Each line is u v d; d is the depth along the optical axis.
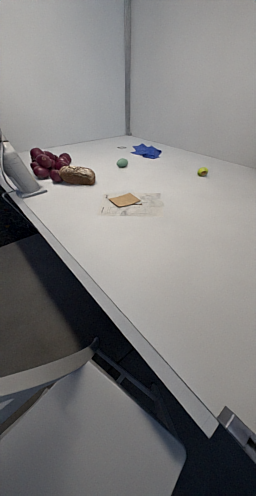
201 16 0.706
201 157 1.062
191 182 0.801
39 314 1.001
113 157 1.049
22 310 1.018
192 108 0.965
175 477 0.371
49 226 0.554
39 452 0.395
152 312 0.352
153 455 0.393
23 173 0.611
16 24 0.721
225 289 0.392
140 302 0.368
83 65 0.950
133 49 0.987
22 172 0.606
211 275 0.420
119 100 1.214
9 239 1.473
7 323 0.963
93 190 0.736
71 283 1.155
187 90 0.923
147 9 0.820
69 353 0.860
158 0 0.770
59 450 0.397
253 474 0.600
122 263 0.445
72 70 0.940
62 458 0.389
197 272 0.426
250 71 0.708
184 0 0.711
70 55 0.889
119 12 0.869
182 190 0.742
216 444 0.649
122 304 0.364
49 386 0.767
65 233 0.530
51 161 0.779
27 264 1.269
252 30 0.635
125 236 0.522
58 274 1.207
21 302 1.054
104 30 0.889
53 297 1.080
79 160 1.005
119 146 1.222
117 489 0.360
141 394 0.750
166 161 1.005
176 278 0.413
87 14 0.813
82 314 1.003
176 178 0.832
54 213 0.608
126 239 0.512
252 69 0.700
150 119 1.215
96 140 1.336
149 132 1.298
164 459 0.389
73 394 0.467
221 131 0.934
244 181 0.814
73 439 0.409
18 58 0.796
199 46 0.771
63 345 0.886
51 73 0.901
